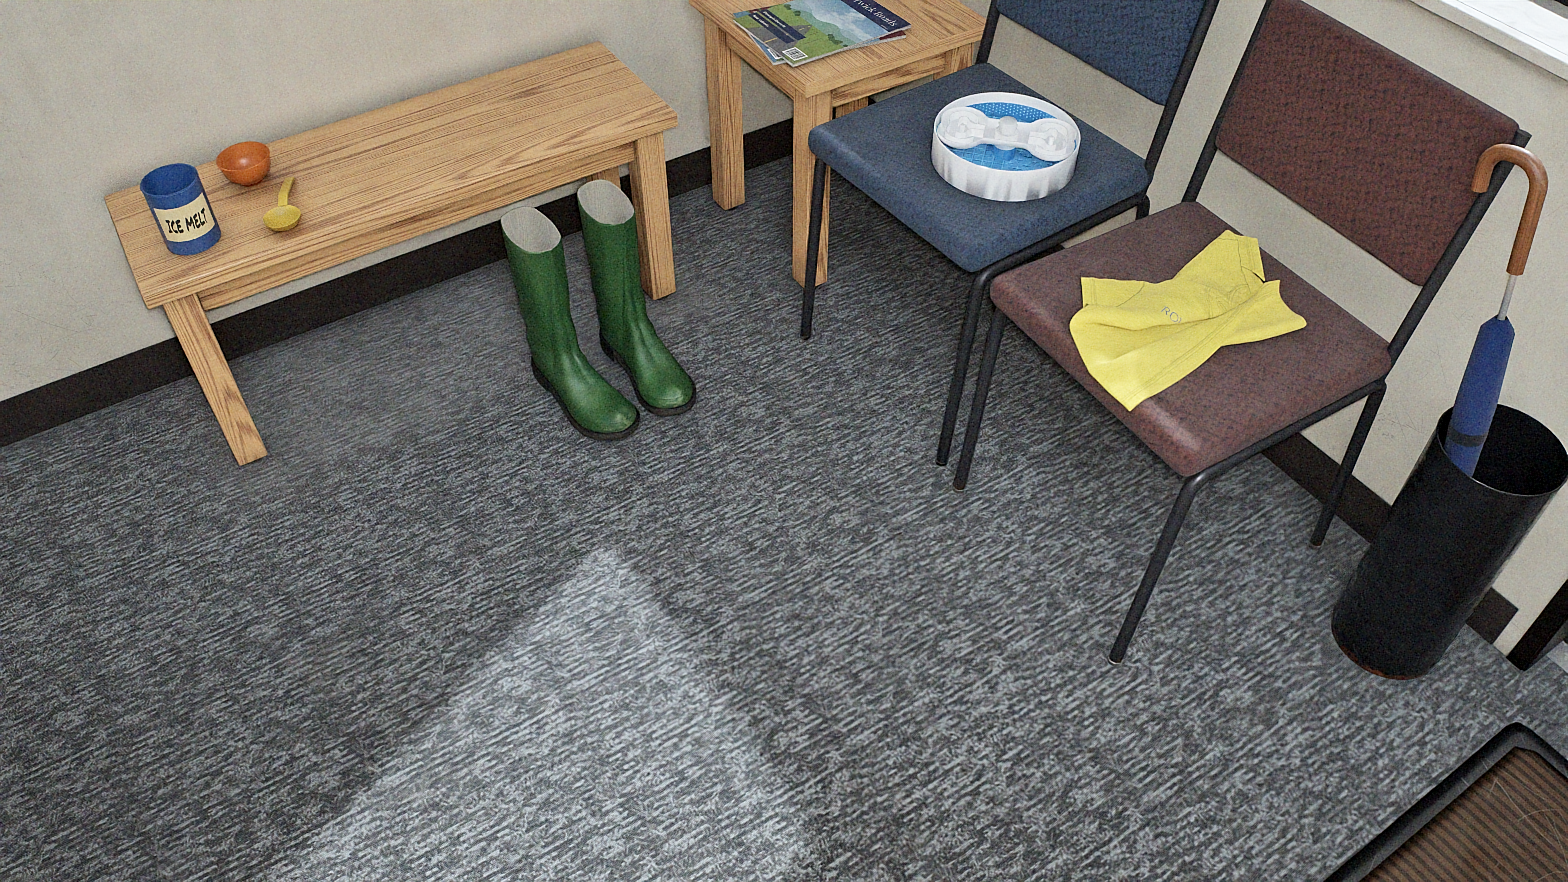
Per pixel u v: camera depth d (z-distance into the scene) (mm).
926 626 1995
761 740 1851
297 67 2140
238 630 1987
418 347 2465
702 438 2288
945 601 2029
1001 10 2191
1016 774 1810
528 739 1851
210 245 1963
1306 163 1759
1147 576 1788
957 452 2263
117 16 1918
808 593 2041
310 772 1810
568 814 1766
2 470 2233
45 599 2028
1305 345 1735
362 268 2481
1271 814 1762
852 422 2317
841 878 1700
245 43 2061
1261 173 1833
